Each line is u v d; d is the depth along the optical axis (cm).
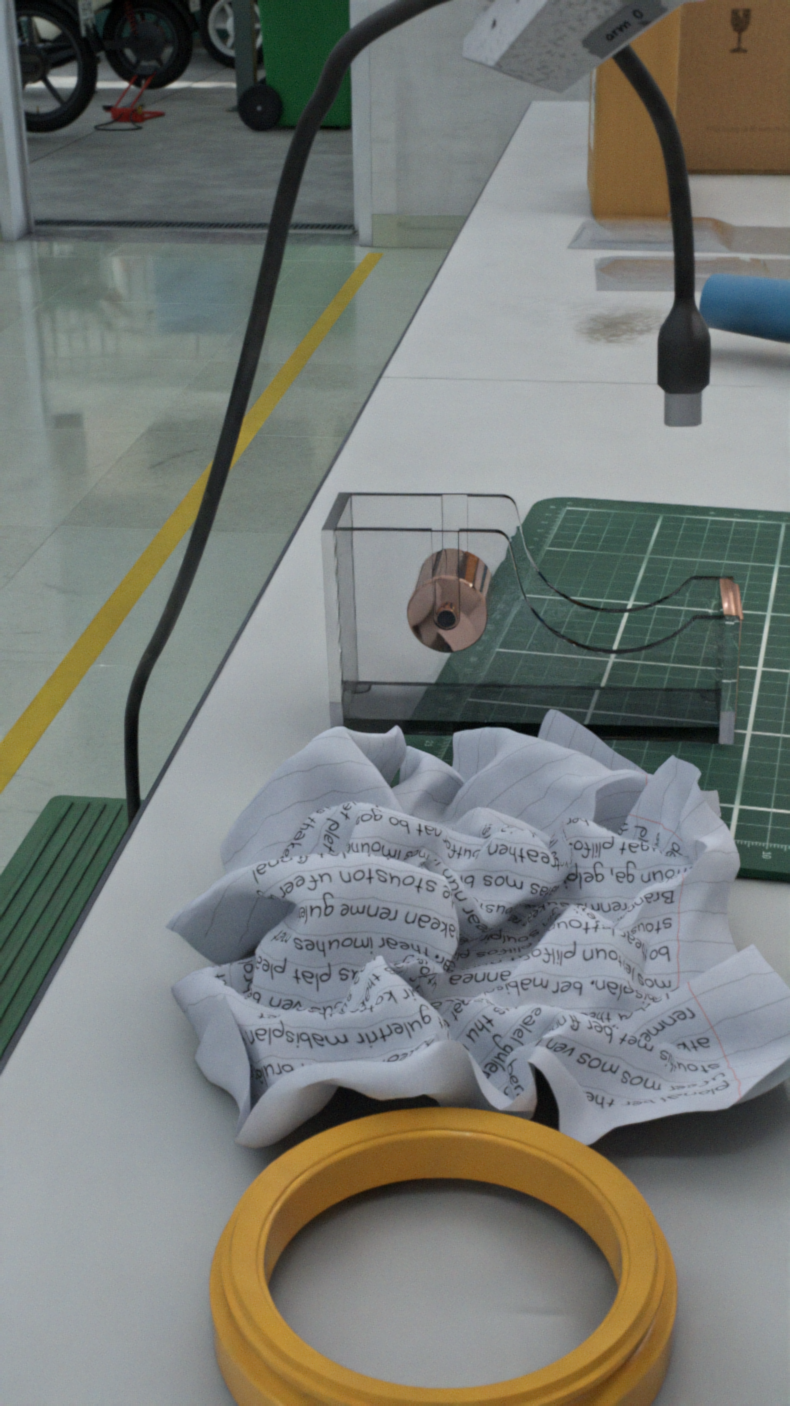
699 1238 36.4
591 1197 35.4
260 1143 38.1
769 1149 38.9
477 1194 37.7
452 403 92.1
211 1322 33.7
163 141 778.2
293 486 349.6
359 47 37.6
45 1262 36.0
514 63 36.3
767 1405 32.5
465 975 44.0
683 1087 40.6
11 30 564.7
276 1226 35.0
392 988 39.2
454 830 48.4
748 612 65.5
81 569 309.9
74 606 294.6
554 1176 36.3
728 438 86.1
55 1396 32.9
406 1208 37.3
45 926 205.3
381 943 42.0
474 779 50.8
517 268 122.0
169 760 56.1
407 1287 35.3
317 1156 36.3
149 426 387.9
